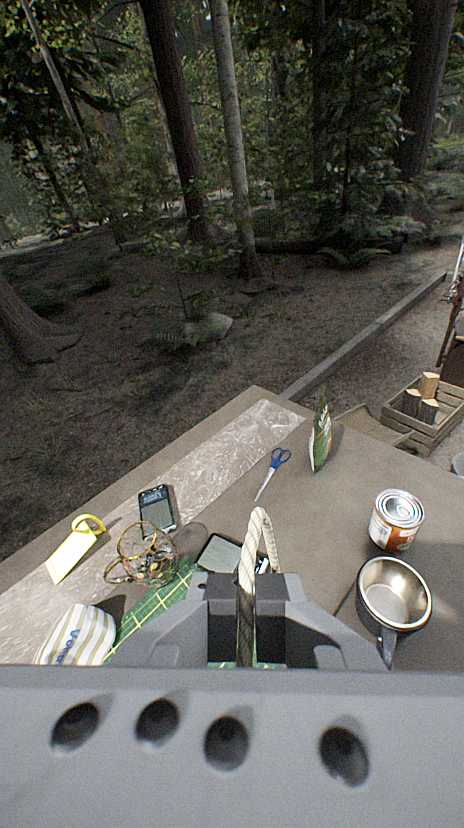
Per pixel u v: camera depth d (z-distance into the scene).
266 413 0.911
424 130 4.865
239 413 0.935
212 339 3.314
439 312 3.190
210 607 0.082
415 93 4.631
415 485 0.646
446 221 5.387
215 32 3.090
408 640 0.450
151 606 0.540
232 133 3.568
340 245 5.042
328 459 0.739
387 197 5.565
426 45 4.316
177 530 0.652
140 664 0.059
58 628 0.474
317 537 0.593
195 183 2.593
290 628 0.079
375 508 0.516
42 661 0.444
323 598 0.510
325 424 0.662
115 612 0.545
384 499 0.521
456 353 2.020
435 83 4.544
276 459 0.760
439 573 0.511
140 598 0.557
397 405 1.993
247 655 0.086
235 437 0.851
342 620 0.482
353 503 0.637
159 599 0.547
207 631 0.082
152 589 0.563
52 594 0.588
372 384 2.421
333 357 2.629
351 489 0.664
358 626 0.473
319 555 0.566
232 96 3.375
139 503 0.698
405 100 4.763
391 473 0.679
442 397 1.981
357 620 0.479
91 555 0.639
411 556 0.539
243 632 0.089
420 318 3.147
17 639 0.535
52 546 0.673
